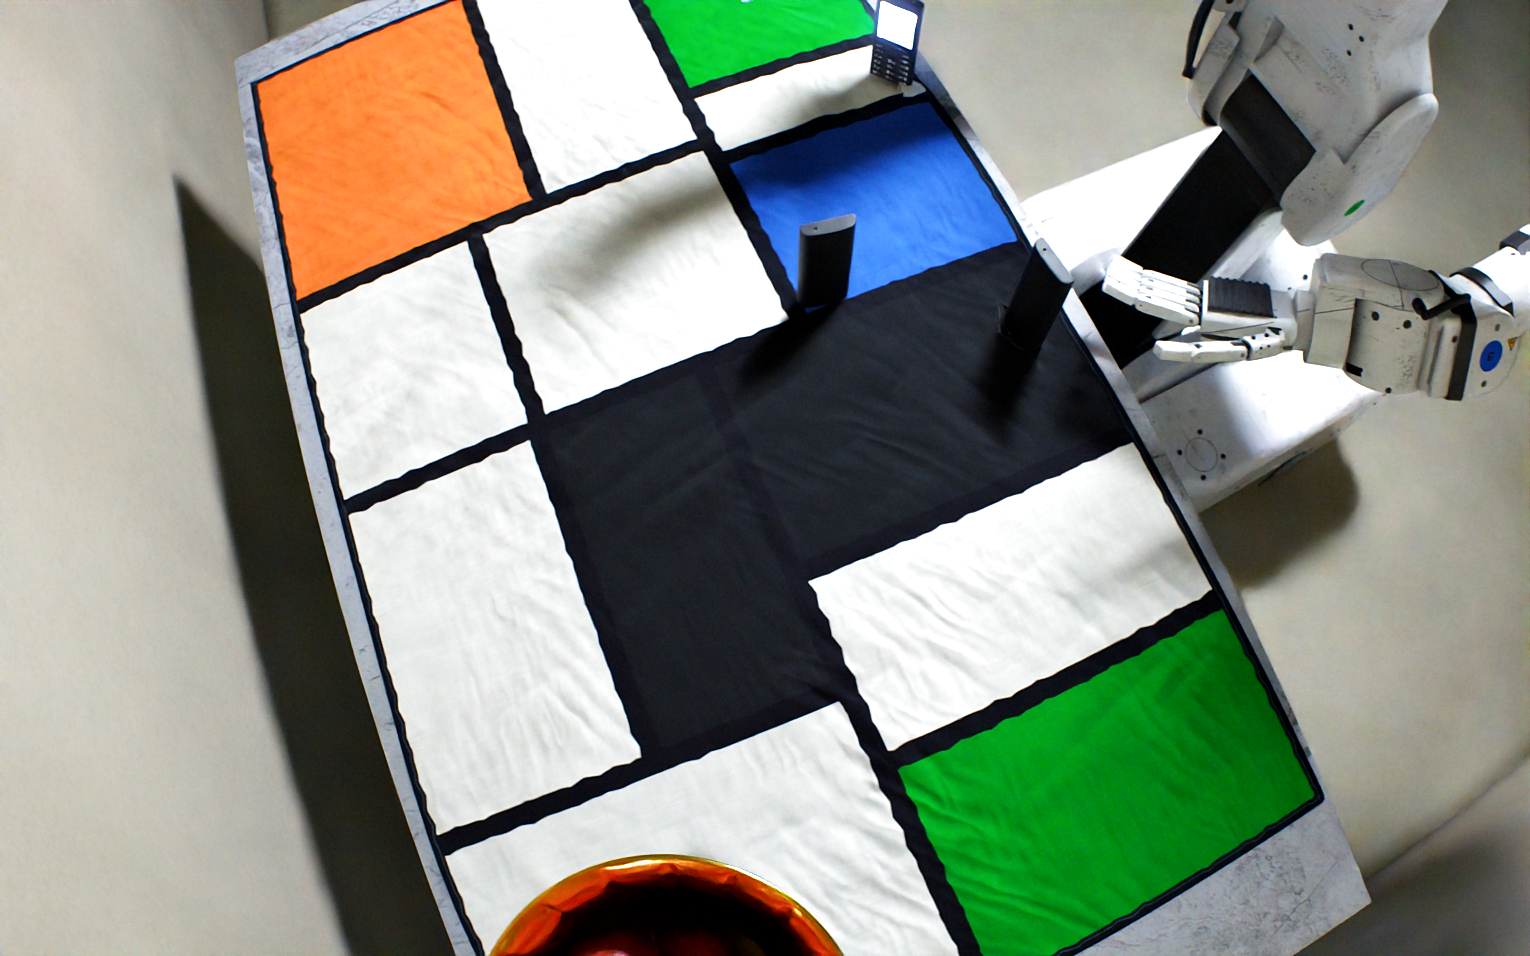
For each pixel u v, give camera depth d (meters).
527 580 0.842
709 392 0.891
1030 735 0.794
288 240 0.957
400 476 0.873
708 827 0.776
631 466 0.871
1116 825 0.769
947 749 0.793
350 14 1.060
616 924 0.660
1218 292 0.786
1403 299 0.681
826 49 1.015
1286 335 0.745
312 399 0.899
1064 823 0.771
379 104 1.009
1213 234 1.056
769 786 0.787
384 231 0.955
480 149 0.983
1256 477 1.388
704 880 0.598
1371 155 0.790
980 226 0.942
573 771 0.792
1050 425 0.877
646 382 0.896
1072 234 1.380
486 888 0.763
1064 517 0.850
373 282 0.937
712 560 0.845
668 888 0.629
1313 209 0.887
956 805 0.779
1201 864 0.756
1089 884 0.755
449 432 0.885
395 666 0.820
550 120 0.992
